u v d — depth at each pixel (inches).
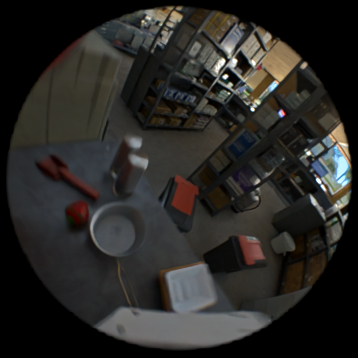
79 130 22.69
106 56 16.21
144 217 15.58
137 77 82.88
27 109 14.66
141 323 4.10
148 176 68.96
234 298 53.80
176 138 106.03
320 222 86.64
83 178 14.37
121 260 11.93
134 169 12.54
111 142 19.44
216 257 52.39
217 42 65.41
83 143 16.83
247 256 43.51
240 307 52.42
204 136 138.13
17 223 8.92
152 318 4.54
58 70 13.92
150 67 77.20
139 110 91.91
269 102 93.57
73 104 18.68
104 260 11.23
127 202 15.54
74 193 13.02
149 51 73.09
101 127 25.25
